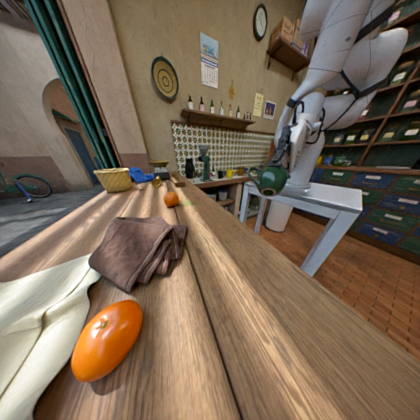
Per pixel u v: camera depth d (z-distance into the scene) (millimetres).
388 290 928
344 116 360
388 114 1180
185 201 454
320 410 81
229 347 108
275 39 1348
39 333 115
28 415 73
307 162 441
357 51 286
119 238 170
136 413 81
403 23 1057
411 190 1072
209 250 218
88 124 898
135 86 1027
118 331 95
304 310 133
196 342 111
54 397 86
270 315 129
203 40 1117
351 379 92
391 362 99
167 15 951
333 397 85
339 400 84
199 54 1150
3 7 2117
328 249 374
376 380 91
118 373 95
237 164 1966
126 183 595
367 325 121
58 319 125
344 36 237
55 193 3482
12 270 184
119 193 562
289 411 81
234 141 1749
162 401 84
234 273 175
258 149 2062
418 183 1035
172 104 1208
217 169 1808
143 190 607
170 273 176
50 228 291
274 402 84
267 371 96
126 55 933
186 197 498
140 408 82
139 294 150
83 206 418
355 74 308
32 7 638
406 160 1224
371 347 107
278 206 1486
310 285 158
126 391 88
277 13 1337
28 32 2351
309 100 301
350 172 1395
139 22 898
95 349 85
